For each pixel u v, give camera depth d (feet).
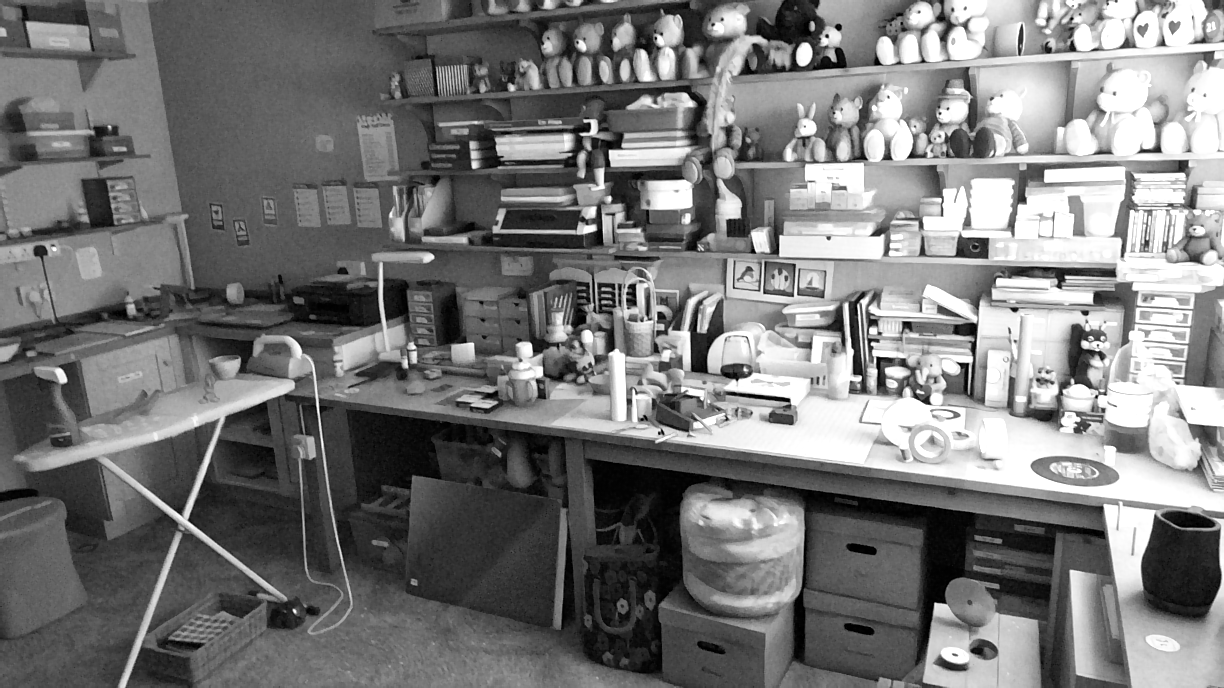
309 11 12.949
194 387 9.626
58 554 10.441
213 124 14.372
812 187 9.539
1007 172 9.399
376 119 12.887
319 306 12.869
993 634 6.547
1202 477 7.141
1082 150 8.298
